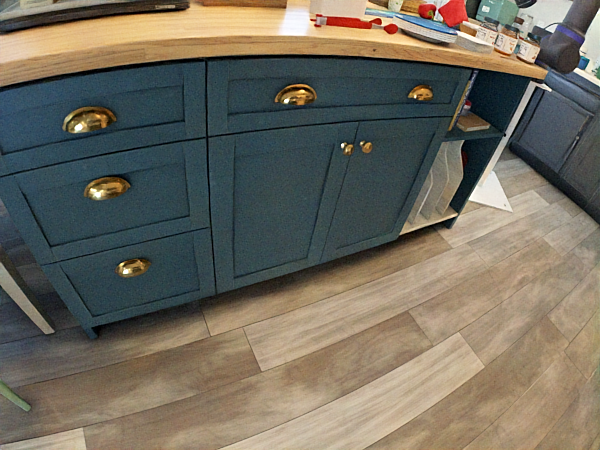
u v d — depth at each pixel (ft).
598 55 6.613
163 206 2.466
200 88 1.946
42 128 1.629
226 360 3.336
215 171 2.443
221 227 2.877
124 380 2.958
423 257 4.880
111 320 3.045
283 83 2.213
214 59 1.887
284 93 2.212
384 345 3.717
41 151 1.691
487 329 4.024
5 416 2.342
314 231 3.547
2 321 3.051
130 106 1.831
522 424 3.042
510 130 5.636
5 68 1.248
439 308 4.208
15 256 3.737
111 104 1.763
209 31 1.761
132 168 2.095
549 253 5.401
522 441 2.888
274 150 2.562
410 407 3.174
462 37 2.828
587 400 3.251
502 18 7.977
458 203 5.139
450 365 3.588
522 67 3.111
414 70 2.599
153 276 2.938
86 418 2.584
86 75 1.556
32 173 1.743
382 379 3.395
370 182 3.444
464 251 5.107
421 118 3.065
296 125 2.488
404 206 4.061
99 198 2.025
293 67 2.130
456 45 2.855
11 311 3.173
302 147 2.702
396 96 2.758
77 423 2.525
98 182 2.014
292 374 3.329
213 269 3.224
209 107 2.065
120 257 2.564
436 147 3.510
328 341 3.677
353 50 2.153
